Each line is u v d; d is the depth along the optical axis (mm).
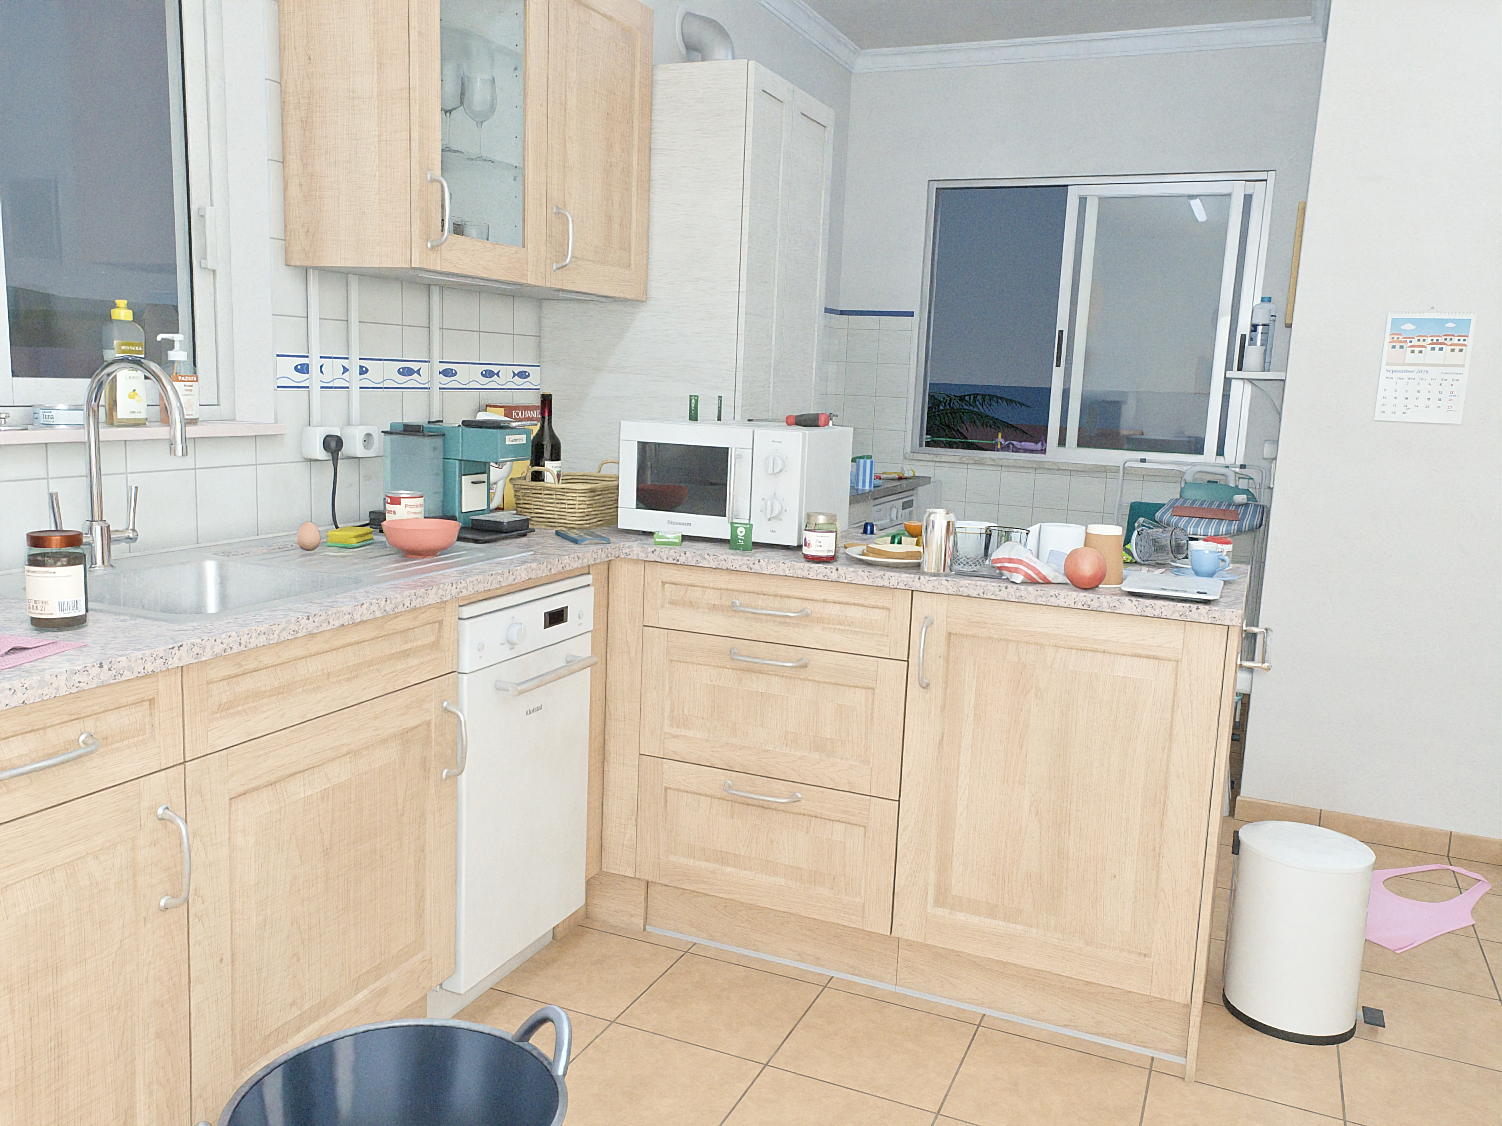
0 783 1431
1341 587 3546
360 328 2711
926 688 2419
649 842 2723
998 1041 2426
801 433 2576
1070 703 2313
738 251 3104
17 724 1434
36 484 2047
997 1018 2512
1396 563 3483
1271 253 4878
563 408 3366
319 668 1881
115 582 2049
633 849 2744
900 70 5359
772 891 2616
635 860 2746
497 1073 1892
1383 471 3467
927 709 2426
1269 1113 2235
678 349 3205
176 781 1652
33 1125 1514
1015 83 5178
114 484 2181
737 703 2593
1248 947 2527
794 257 3414
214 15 2415
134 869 1611
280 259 2481
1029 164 5196
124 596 2065
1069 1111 2208
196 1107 1748
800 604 2511
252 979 1823
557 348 3349
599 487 2814
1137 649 2251
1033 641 2326
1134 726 2272
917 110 5353
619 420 3302
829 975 2657
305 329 2561
